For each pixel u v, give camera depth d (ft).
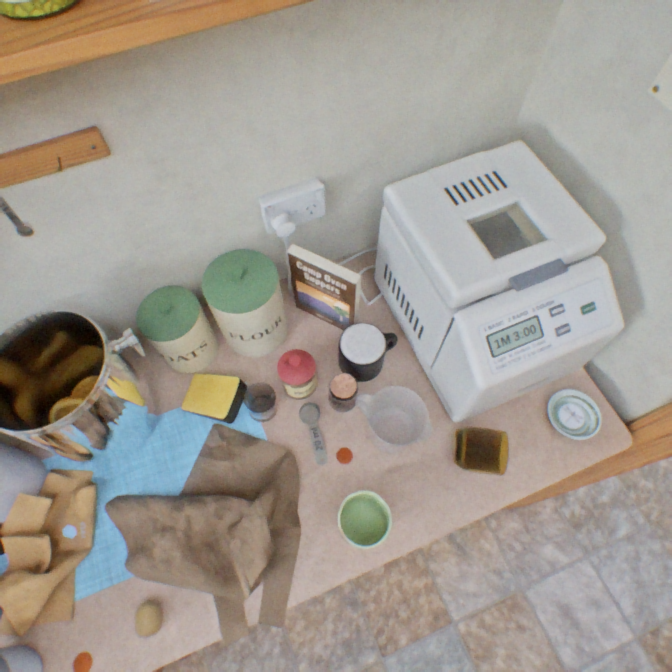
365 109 2.429
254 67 2.007
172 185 2.358
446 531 2.619
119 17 1.256
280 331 3.037
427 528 2.630
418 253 2.404
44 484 2.723
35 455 2.896
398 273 2.792
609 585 4.998
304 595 2.499
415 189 2.494
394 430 2.893
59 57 1.246
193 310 2.745
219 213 2.646
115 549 2.627
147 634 2.329
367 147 2.662
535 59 2.592
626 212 2.434
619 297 2.685
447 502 2.690
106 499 2.754
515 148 2.609
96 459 2.626
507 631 4.842
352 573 2.539
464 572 5.108
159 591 2.530
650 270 2.421
